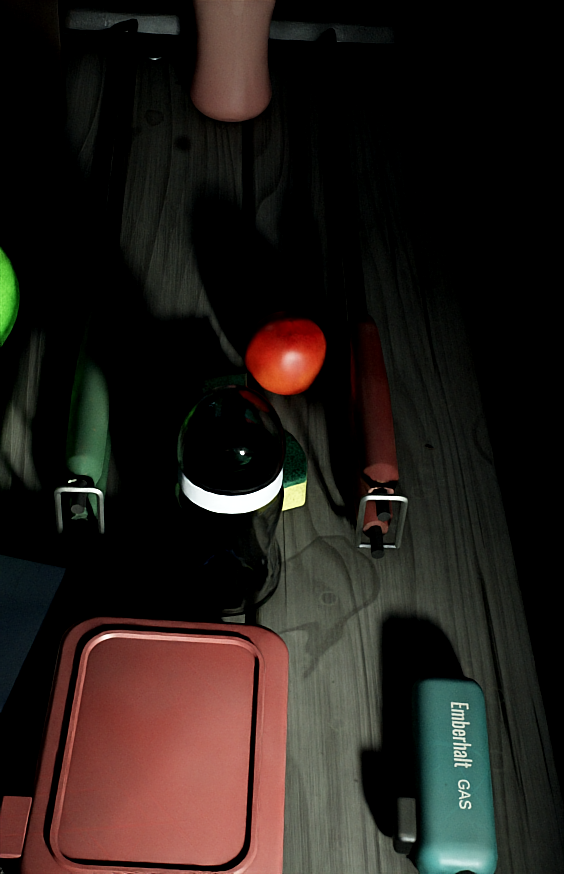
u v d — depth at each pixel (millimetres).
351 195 1019
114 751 649
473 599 800
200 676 683
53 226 1046
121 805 629
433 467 878
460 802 669
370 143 1158
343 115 1106
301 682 750
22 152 1116
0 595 764
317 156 1139
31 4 1095
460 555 825
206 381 887
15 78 1141
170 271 1014
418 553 824
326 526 836
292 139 1155
